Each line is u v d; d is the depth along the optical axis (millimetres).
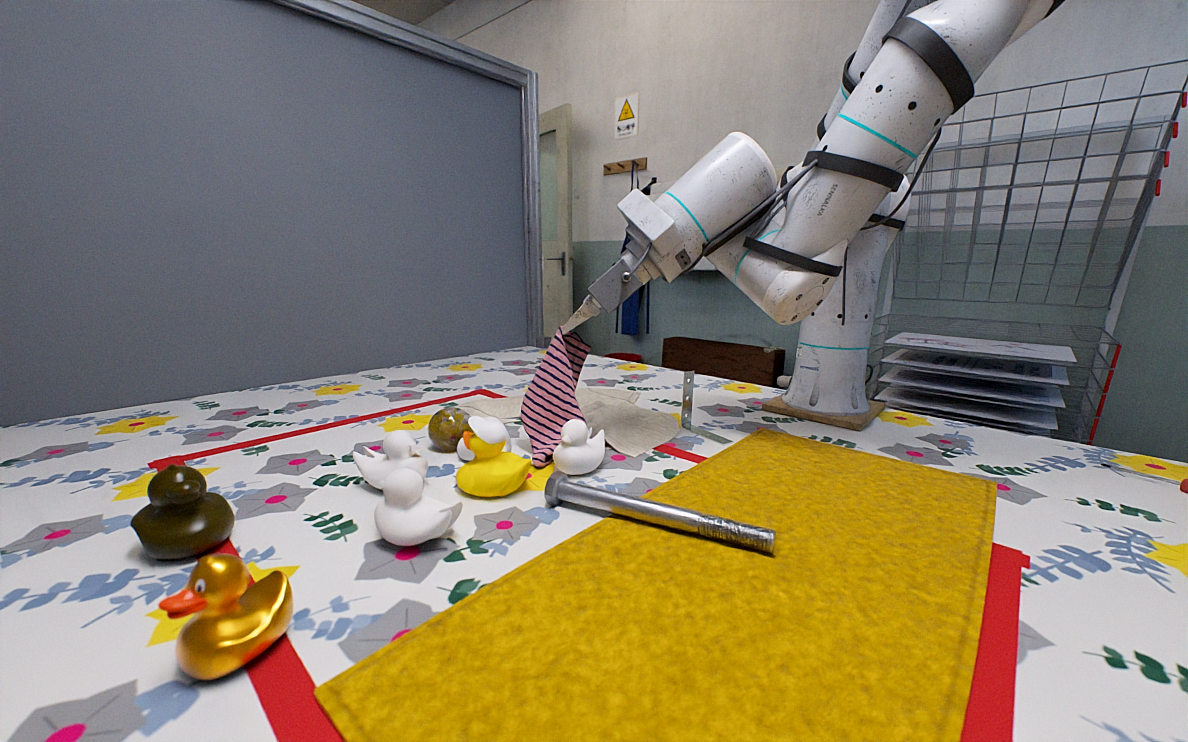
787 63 2406
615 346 3524
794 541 486
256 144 978
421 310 1311
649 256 629
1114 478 651
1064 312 1916
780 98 2458
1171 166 1668
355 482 612
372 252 1187
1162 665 344
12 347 789
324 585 418
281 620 347
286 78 995
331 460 678
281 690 316
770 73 2467
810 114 2381
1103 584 432
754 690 315
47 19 755
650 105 2956
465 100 1295
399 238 1230
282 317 1069
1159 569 454
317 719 296
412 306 1290
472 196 1363
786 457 697
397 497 463
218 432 782
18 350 795
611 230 3343
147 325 906
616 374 1222
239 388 1033
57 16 762
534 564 444
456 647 347
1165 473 669
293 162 1031
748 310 2792
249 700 308
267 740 283
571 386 694
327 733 287
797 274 602
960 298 2128
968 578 431
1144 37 1653
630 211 618
